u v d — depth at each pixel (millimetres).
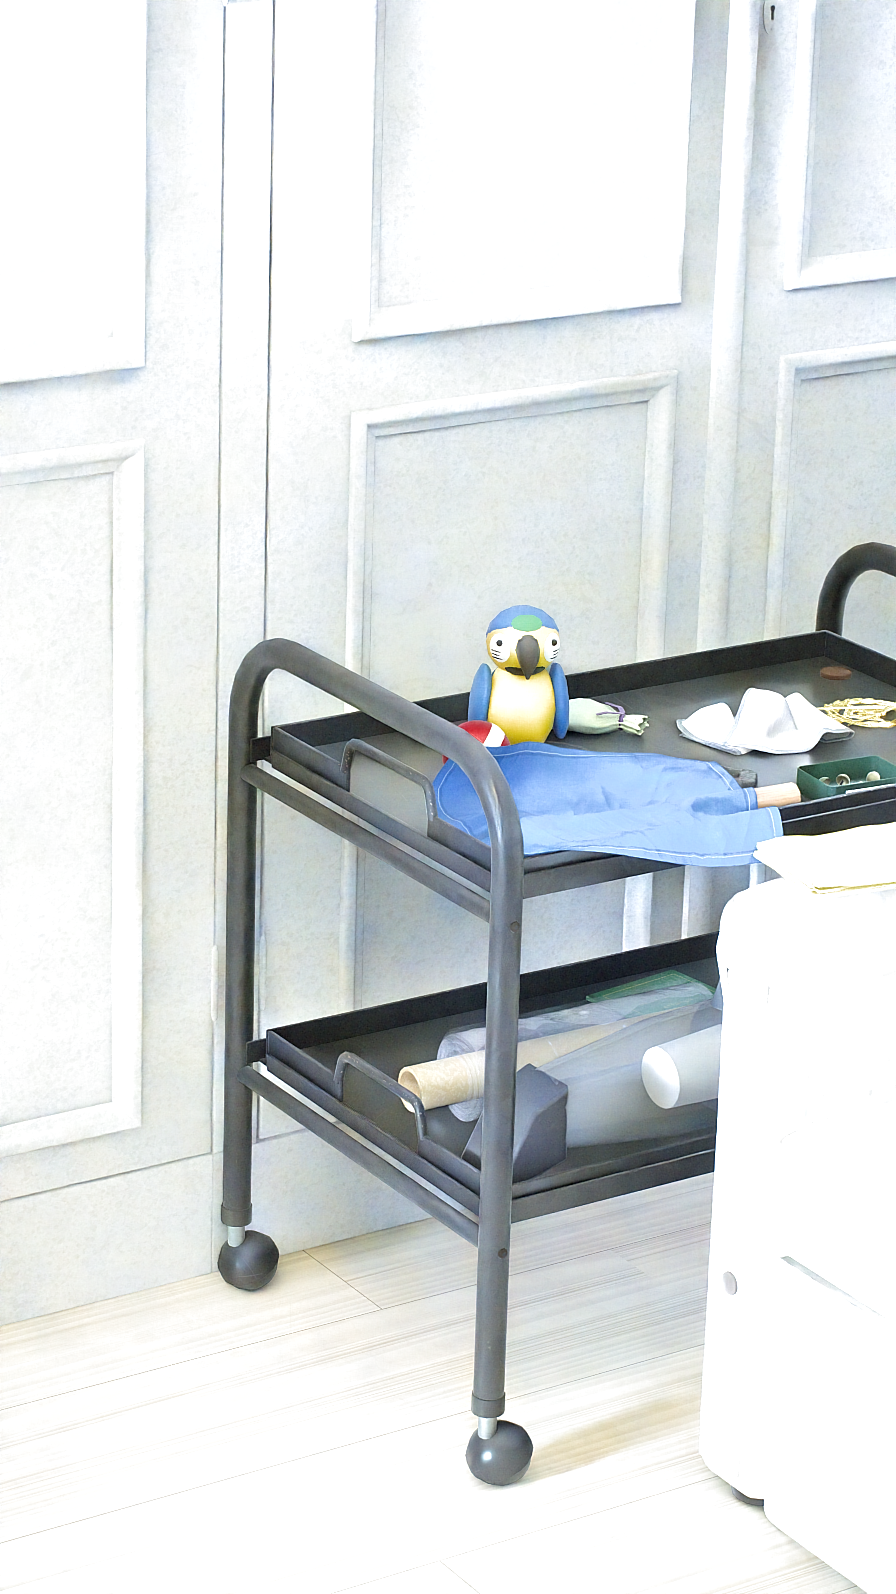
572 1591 3136
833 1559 3135
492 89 3418
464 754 3116
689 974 3722
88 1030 3479
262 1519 3226
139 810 3424
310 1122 3422
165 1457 3315
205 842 3487
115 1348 3492
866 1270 2989
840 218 3662
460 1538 3207
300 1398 3417
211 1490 3267
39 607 3328
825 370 3697
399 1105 3428
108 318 3282
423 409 3460
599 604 3643
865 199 3671
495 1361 3236
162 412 3336
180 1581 3133
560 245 3503
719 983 3379
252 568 3429
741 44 3535
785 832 3268
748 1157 3146
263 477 3408
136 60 3212
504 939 3115
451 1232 3725
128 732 3399
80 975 3457
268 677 3472
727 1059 3148
